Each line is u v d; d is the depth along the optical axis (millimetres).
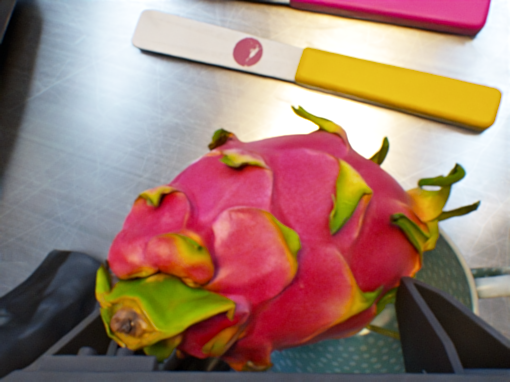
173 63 317
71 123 328
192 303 104
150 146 313
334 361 245
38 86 338
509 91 268
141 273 109
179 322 97
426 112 266
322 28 297
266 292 113
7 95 343
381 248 132
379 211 135
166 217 115
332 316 124
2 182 334
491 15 276
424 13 271
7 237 327
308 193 124
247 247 113
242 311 111
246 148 137
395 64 285
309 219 120
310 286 119
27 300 278
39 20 345
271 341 123
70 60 335
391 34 287
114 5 333
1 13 330
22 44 346
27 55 343
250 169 124
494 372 112
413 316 132
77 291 280
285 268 112
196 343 114
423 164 274
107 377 83
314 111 292
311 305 121
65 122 329
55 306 266
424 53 282
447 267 210
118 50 327
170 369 247
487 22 276
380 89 271
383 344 252
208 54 304
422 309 125
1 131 340
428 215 164
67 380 83
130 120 318
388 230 135
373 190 138
